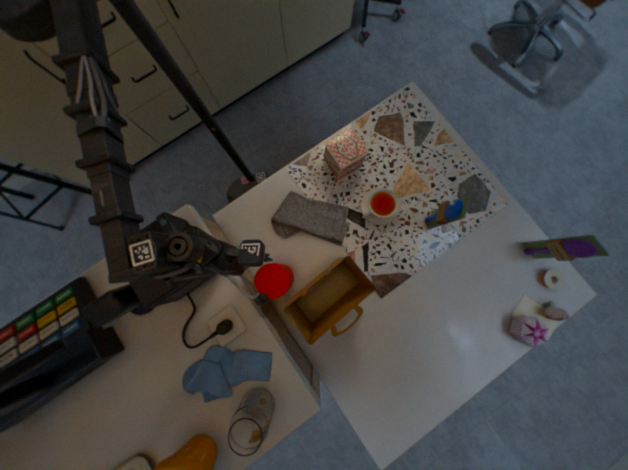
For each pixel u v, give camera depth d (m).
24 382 0.481
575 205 1.552
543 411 1.381
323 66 1.713
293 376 0.582
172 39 1.074
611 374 1.406
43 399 0.518
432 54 1.718
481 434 1.367
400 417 0.708
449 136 0.830
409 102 0.849
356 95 1.678
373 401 0.715
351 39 1.742
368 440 0.700
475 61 1.707
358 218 0.791
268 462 1.357
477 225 0.784
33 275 1.520
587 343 1.432
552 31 1.736
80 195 1.593
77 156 1.263
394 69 1.704
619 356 1.419
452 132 0.834
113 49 0.978
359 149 0.705
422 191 0.802
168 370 0.587
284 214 0.761
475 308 0.750
